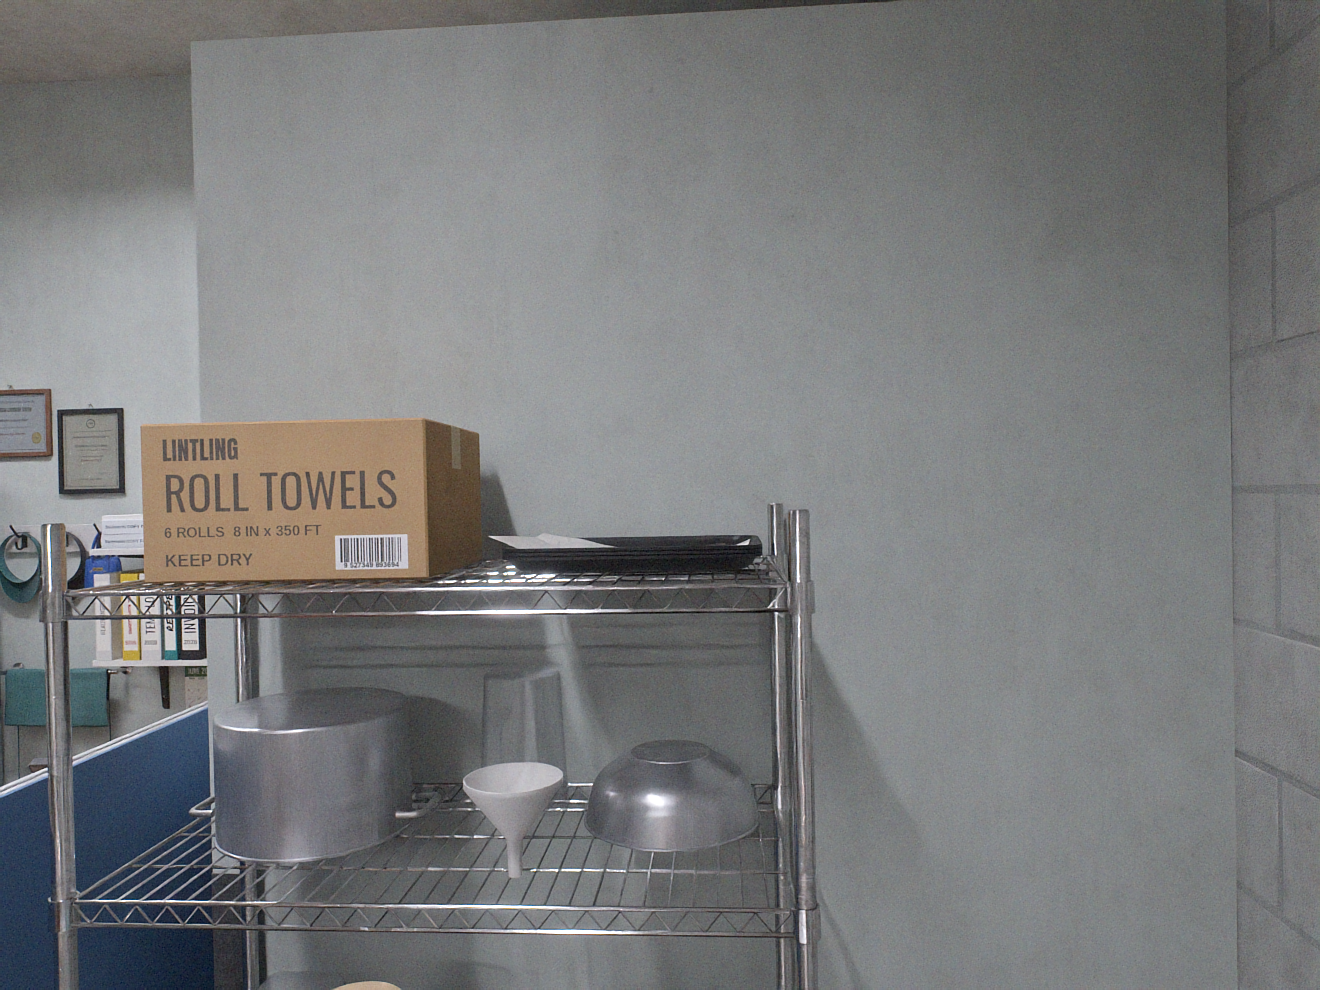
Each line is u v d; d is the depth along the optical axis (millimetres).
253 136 1505
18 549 3366
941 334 1431
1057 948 1432
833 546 1448
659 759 1255
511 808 1061
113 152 3374
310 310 1502
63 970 1067
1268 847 1327
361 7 2915
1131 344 1411
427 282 1488
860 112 1435
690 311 1458
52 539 1061
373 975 1511
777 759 1418
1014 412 1425
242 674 1477
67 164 3387
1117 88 1407
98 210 3381
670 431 1463
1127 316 1411
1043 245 1418
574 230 1469
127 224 3374
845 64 1436
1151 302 1408
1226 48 1396
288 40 1498
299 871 1517
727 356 1455
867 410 1441
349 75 1492
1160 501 1412
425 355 1490
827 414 1445
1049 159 1416
